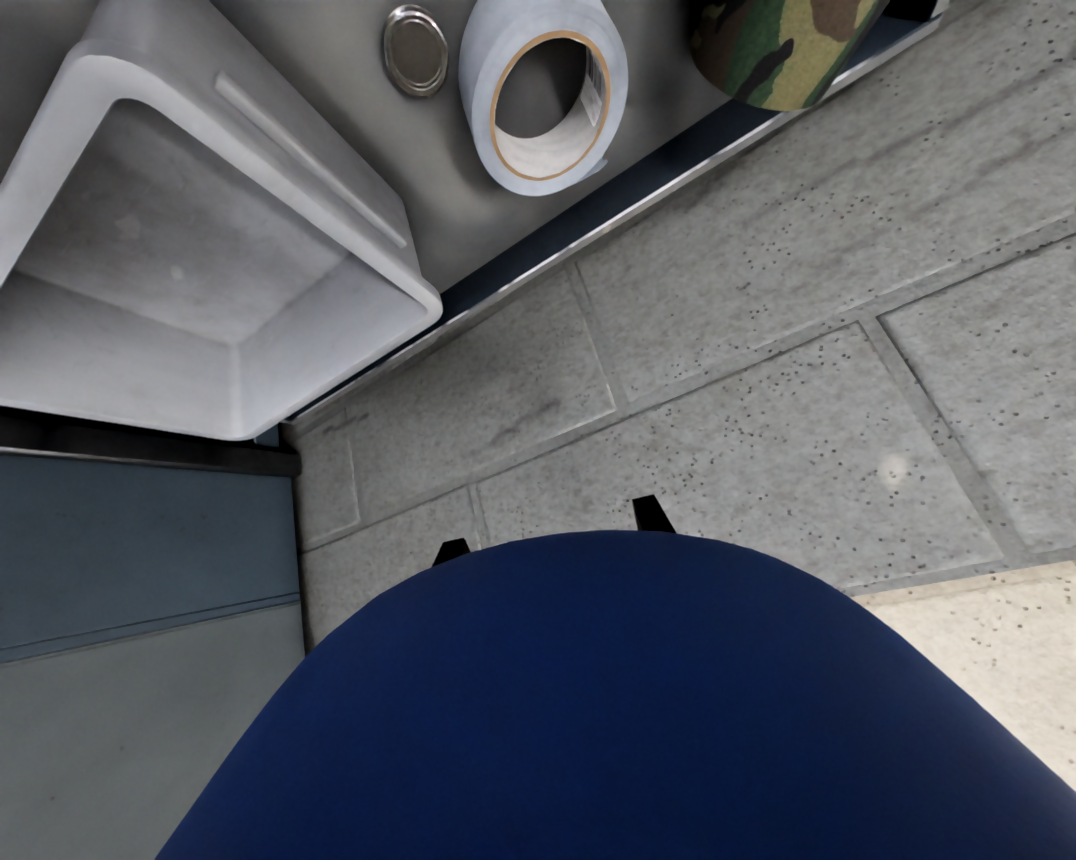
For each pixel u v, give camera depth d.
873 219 0.300
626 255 0.400
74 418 0.437
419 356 0.534
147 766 0.377
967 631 0.245
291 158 0.208
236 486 0.540
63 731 0.343
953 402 0.263
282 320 0.391
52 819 0.322
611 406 0.384
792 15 0.199
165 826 0.373
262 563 0.533
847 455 0.287
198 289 0.350
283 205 0.300
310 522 0.602
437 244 0.375
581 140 0.284
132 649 0.397
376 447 0.551
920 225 0.285
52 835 0.320
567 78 0.273
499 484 0.437
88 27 0.191
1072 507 0.231
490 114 0.243
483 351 0.476
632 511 0.359
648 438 0.361
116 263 0.309
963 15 0.290
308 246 0.338
